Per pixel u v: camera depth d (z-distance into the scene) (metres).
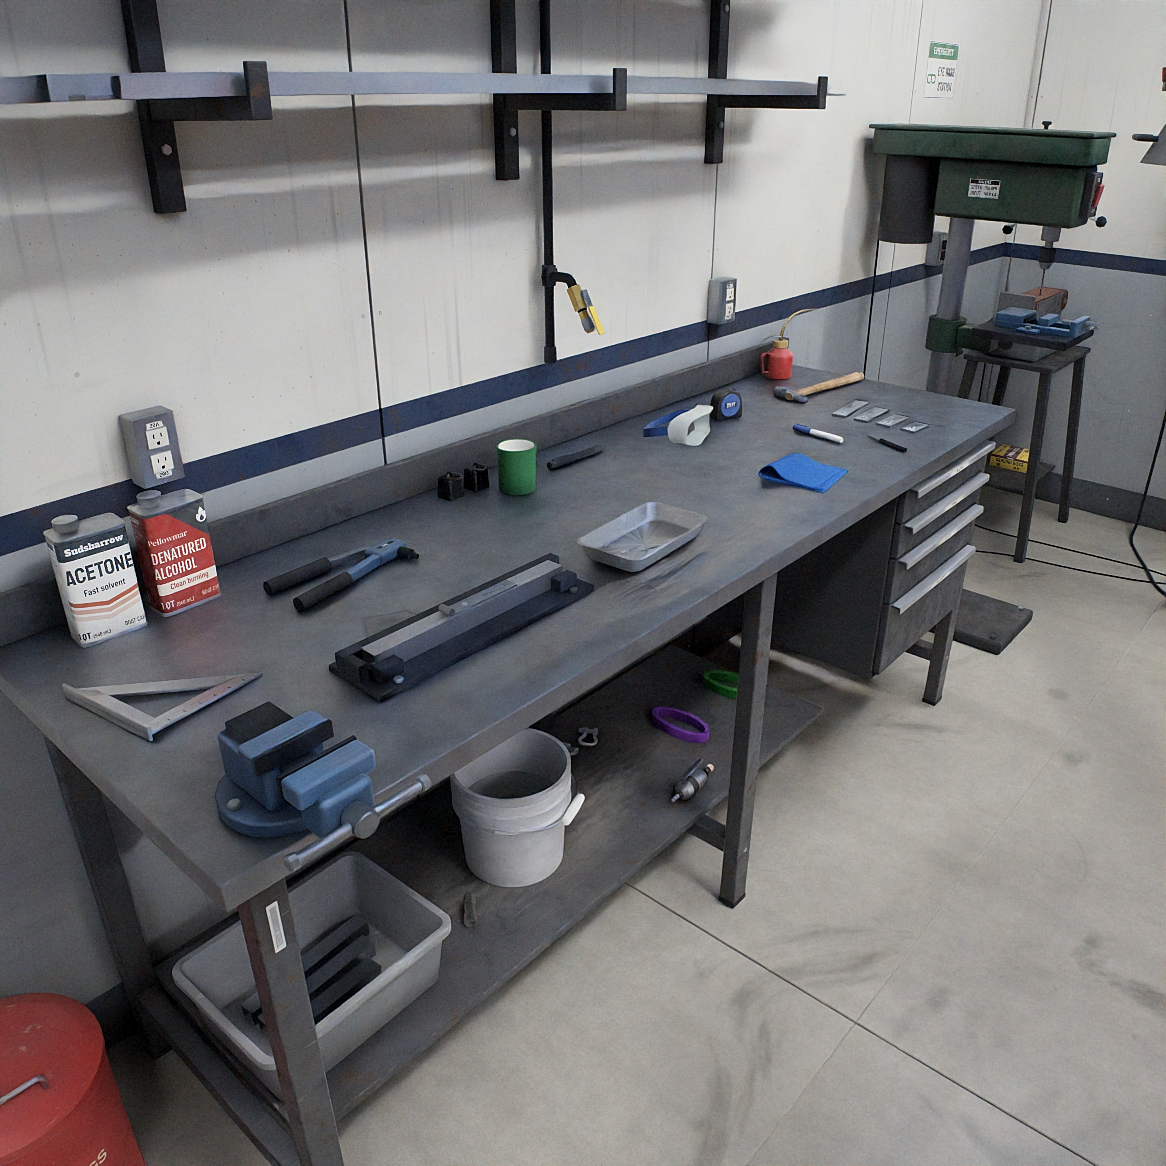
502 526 1.853
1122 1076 1.781
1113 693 2.961
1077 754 2.687
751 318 2.787
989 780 2.589
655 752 2.384
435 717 1.287
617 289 2.312
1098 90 3.681
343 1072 1.591
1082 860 2.309
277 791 1.073
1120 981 1.982
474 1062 1.833
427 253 1.864
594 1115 1.734
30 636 1.477
